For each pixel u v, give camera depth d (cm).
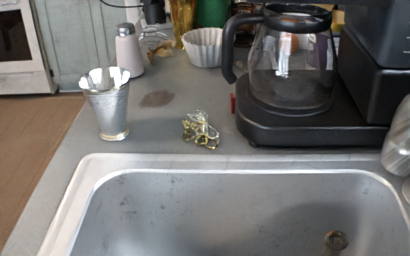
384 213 49.1
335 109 57.0
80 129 62.4
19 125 235.5
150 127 62.1
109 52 246.9
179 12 84.4
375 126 52.9
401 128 18.4
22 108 254.2
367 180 50.8
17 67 247.8
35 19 232.2
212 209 55.8
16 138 223.0
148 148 57.4
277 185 52.9
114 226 55.0
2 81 255.5
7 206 173.4
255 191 53.6
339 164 52.2
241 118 56.6
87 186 50.2
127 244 58.4
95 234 49.1
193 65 81.7
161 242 60.1
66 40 242.9
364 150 55.0
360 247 55.1
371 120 52.0
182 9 83.8
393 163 19.4
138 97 70.7
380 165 51.5
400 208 44.7
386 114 51.2
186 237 59.2
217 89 72.2
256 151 55.9
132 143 58.6
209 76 77.0
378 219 50.6
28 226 44.3
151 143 58.4
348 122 53.9
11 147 215.1
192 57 80.2
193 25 87.2
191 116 60.4
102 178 51.6
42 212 46.4
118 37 73.7
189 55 81.0
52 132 227.3
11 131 229.8
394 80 48.2
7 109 254.1
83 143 59.0
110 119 56.7
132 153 55.9
